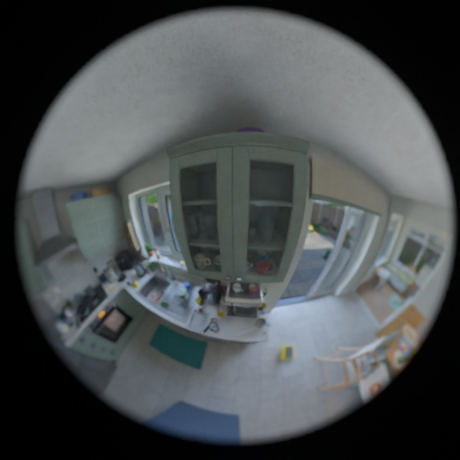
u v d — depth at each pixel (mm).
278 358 404
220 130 459
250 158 306
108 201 577
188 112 238
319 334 522
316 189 534
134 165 590
